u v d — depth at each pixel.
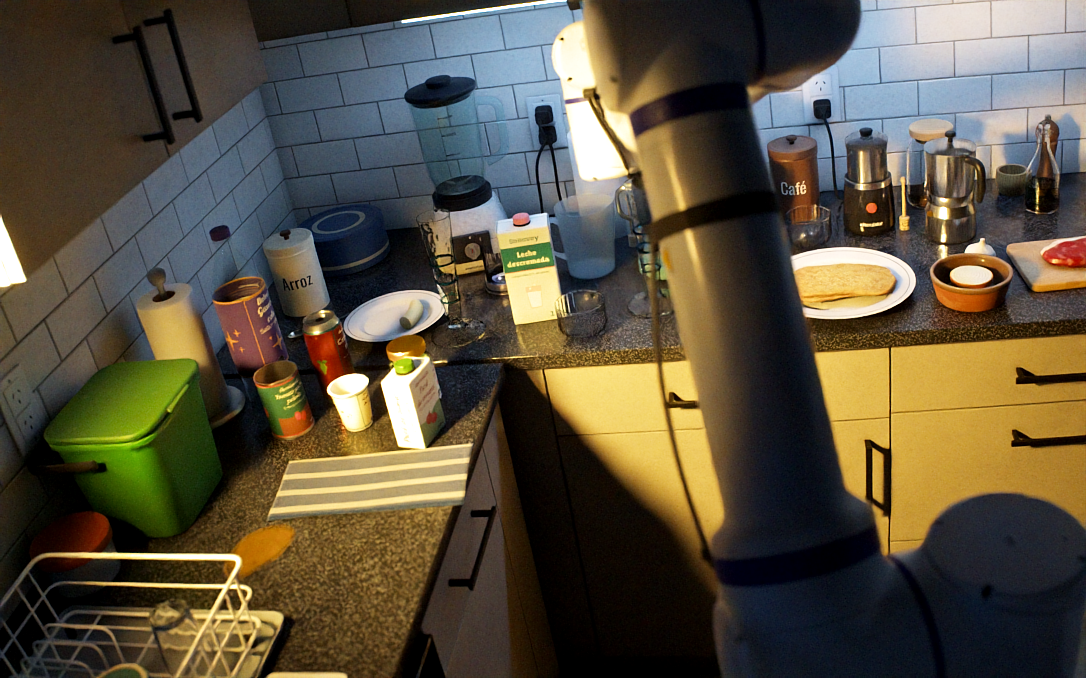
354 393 1.704
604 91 1.026
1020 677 0.933
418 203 2.451
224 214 2.181
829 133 2.112
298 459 1.702
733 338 0.949
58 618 1.376
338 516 1.552
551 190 2.386
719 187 0.955
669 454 1.962
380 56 2.288
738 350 0.948
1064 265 1.793
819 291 1.842
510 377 1.930
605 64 0.987
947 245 1.980
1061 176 2.169
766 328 0.946
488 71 2.270
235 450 1.756
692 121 0.961
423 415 1.657
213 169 2.145
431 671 1.410
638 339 1.863
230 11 1.551
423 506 1.539
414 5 1.880
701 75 0.963
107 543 1.472
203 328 1.803
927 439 1.864
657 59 0.970
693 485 1.989
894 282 1.825
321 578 1.433
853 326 1.782
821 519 0.922
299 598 1.403
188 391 1.574
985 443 1.850
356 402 1.716
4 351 1.492
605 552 2.103
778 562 0.917
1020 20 2.040
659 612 2.163
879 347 1.764
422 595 1.378
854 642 0.907
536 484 2.043
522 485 2.049
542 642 2.098
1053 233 1.953
